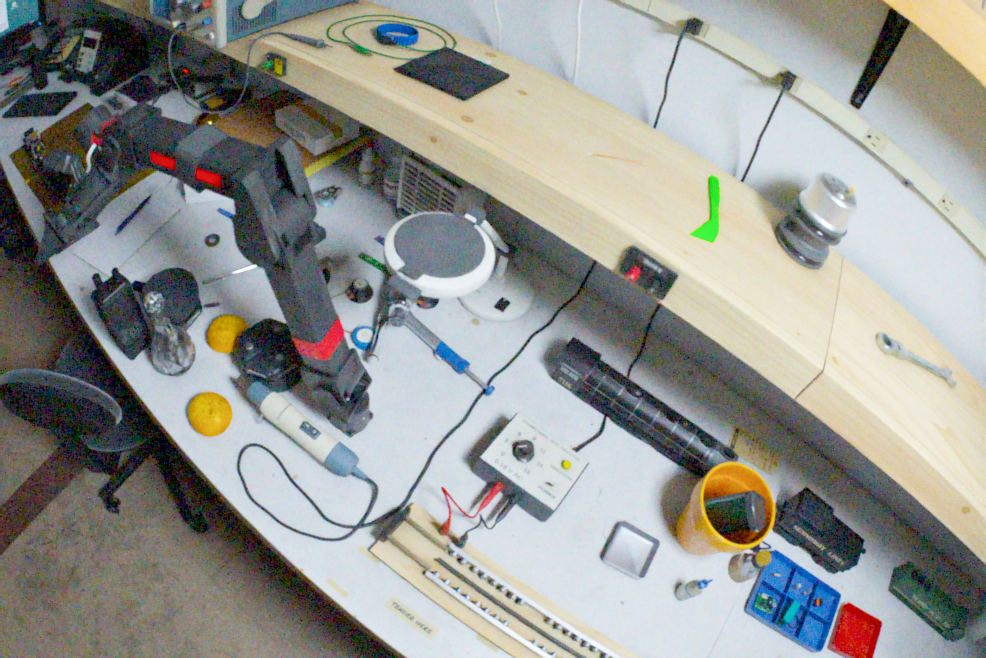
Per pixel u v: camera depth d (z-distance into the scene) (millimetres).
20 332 1676
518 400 925
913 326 660
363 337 925
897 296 700
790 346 563
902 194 610
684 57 715
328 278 994
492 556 753
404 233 651
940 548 853
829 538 768
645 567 772
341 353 720
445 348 934
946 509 505
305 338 670
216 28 703
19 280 1818
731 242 655
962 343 644
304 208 573
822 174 612
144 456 1451
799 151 690
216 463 746
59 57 1354
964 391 603
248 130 1124
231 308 920
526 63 857
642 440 922
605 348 1031
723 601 755
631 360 1026
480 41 904
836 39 547
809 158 686
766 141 716
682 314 637
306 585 1456
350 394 807
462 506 792
